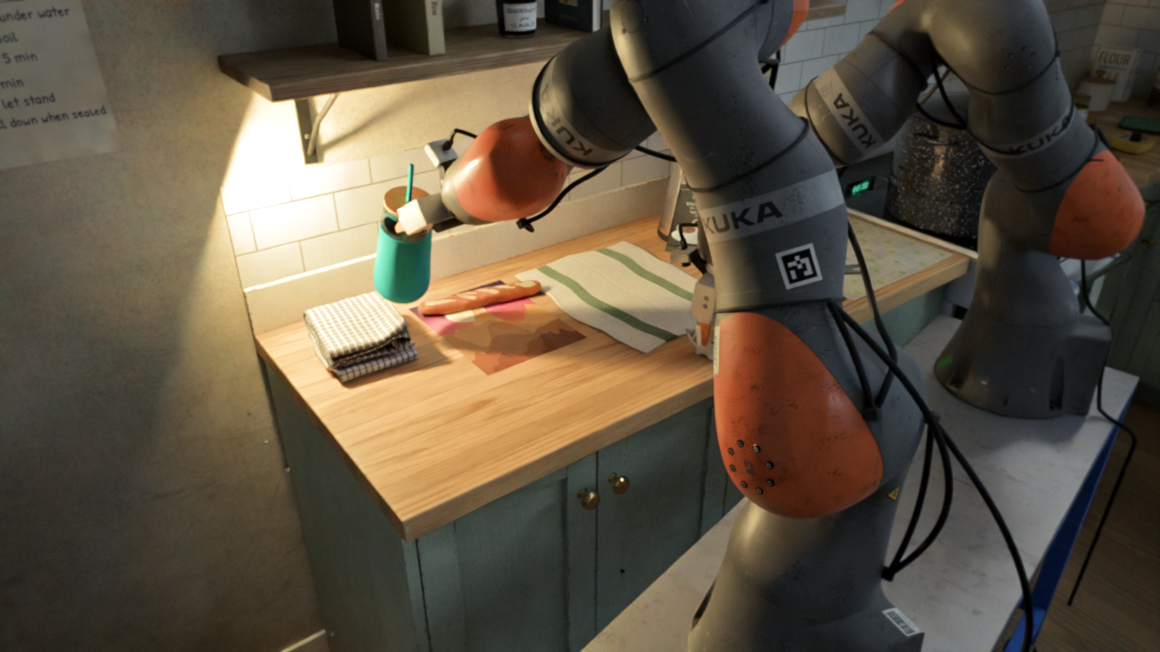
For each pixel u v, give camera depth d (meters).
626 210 1.933
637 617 1.049
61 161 1.209
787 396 0.727
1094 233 1.251
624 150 0.915
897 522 1.201
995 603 1.069
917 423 0.781
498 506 1.221
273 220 1.433
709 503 1.589
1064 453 1.342
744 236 0.753
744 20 0.707
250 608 1.736
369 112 1.470
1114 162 1.226
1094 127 1.233
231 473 1.583
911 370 0.792
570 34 1.439
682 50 0.693
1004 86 1.050
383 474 1.143
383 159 1.516
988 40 1.017
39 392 1.314
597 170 1.028
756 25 0.719
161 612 1.608
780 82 2.106
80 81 1.182
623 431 1.270
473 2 1.511
